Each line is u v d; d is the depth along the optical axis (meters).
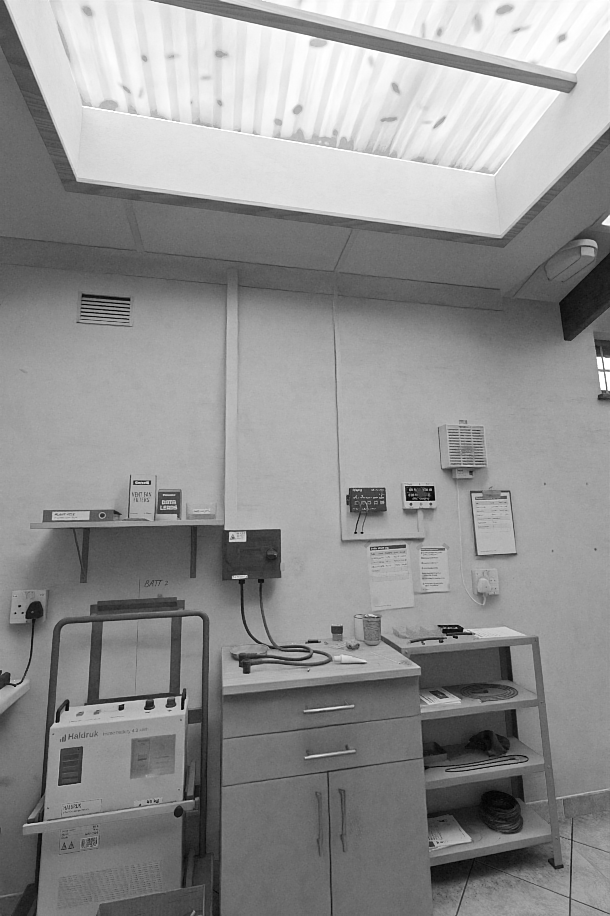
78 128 1.459
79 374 1.782
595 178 1.506
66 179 1.439
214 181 1.557
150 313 1.888
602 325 2.410
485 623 1.967
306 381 1.986
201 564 1.754
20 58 1.069
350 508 1.906
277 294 2.029
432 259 1.948
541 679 1.723
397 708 1.387
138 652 1.653
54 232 1.721
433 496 1.984
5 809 1.487
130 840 1.323
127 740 1.366
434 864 1.524
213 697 1.681
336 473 1.941
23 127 1.272
